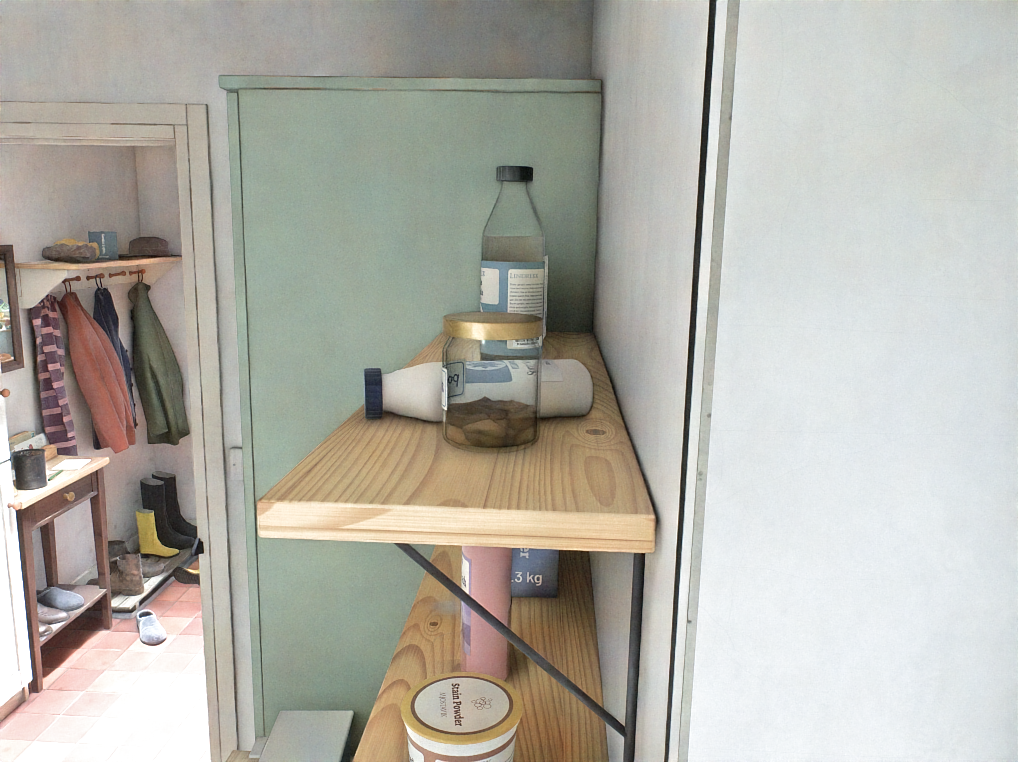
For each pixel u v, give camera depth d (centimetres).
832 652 40.2
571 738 78.1
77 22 194.3
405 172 126.8
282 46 192.9
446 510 47.4
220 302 205.3
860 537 39.0
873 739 41.0
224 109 196.4
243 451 137.2
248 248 130.4
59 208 374.2
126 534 442.5
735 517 39.2
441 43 190.7
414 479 52.4
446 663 91.0
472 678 69.7
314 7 190.8
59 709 309.8
